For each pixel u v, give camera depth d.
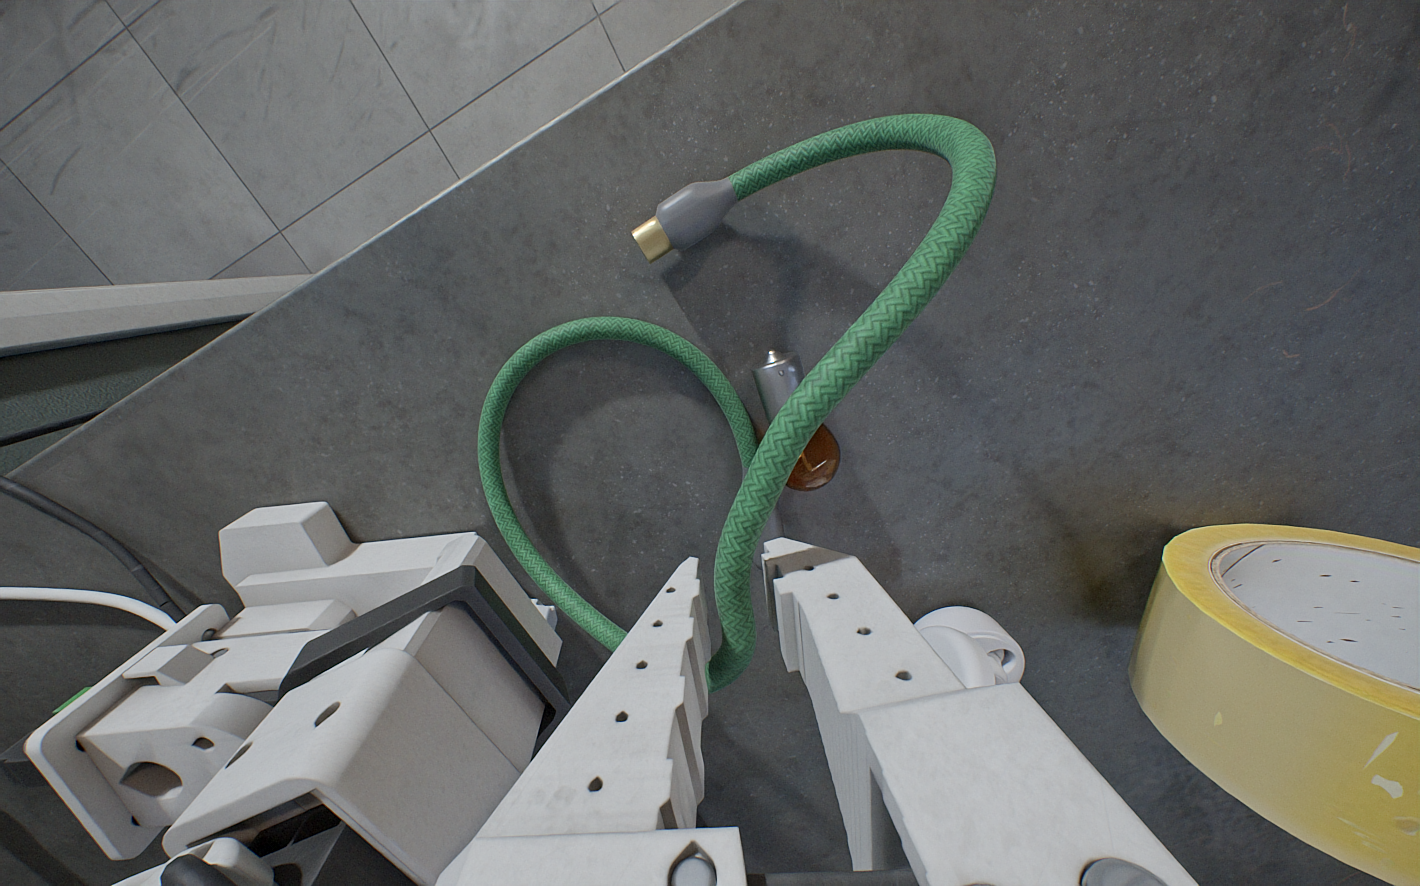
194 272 0.942
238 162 0.879
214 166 0.881
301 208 0.907
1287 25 0.139
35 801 0.238
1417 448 0.185
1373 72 0.143
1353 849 0.131
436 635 0.117
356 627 0.122
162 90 0.840
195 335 0.617
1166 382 0.175
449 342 0.165
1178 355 0.171
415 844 0.088
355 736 0.087
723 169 0.149
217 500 0.184
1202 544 0.185
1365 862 0.131
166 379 0.168
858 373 0.081
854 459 0.183
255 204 0.903
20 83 0.833
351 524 0.188
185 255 0.931
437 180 0.895
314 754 0.082
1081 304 0.165
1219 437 0.182
